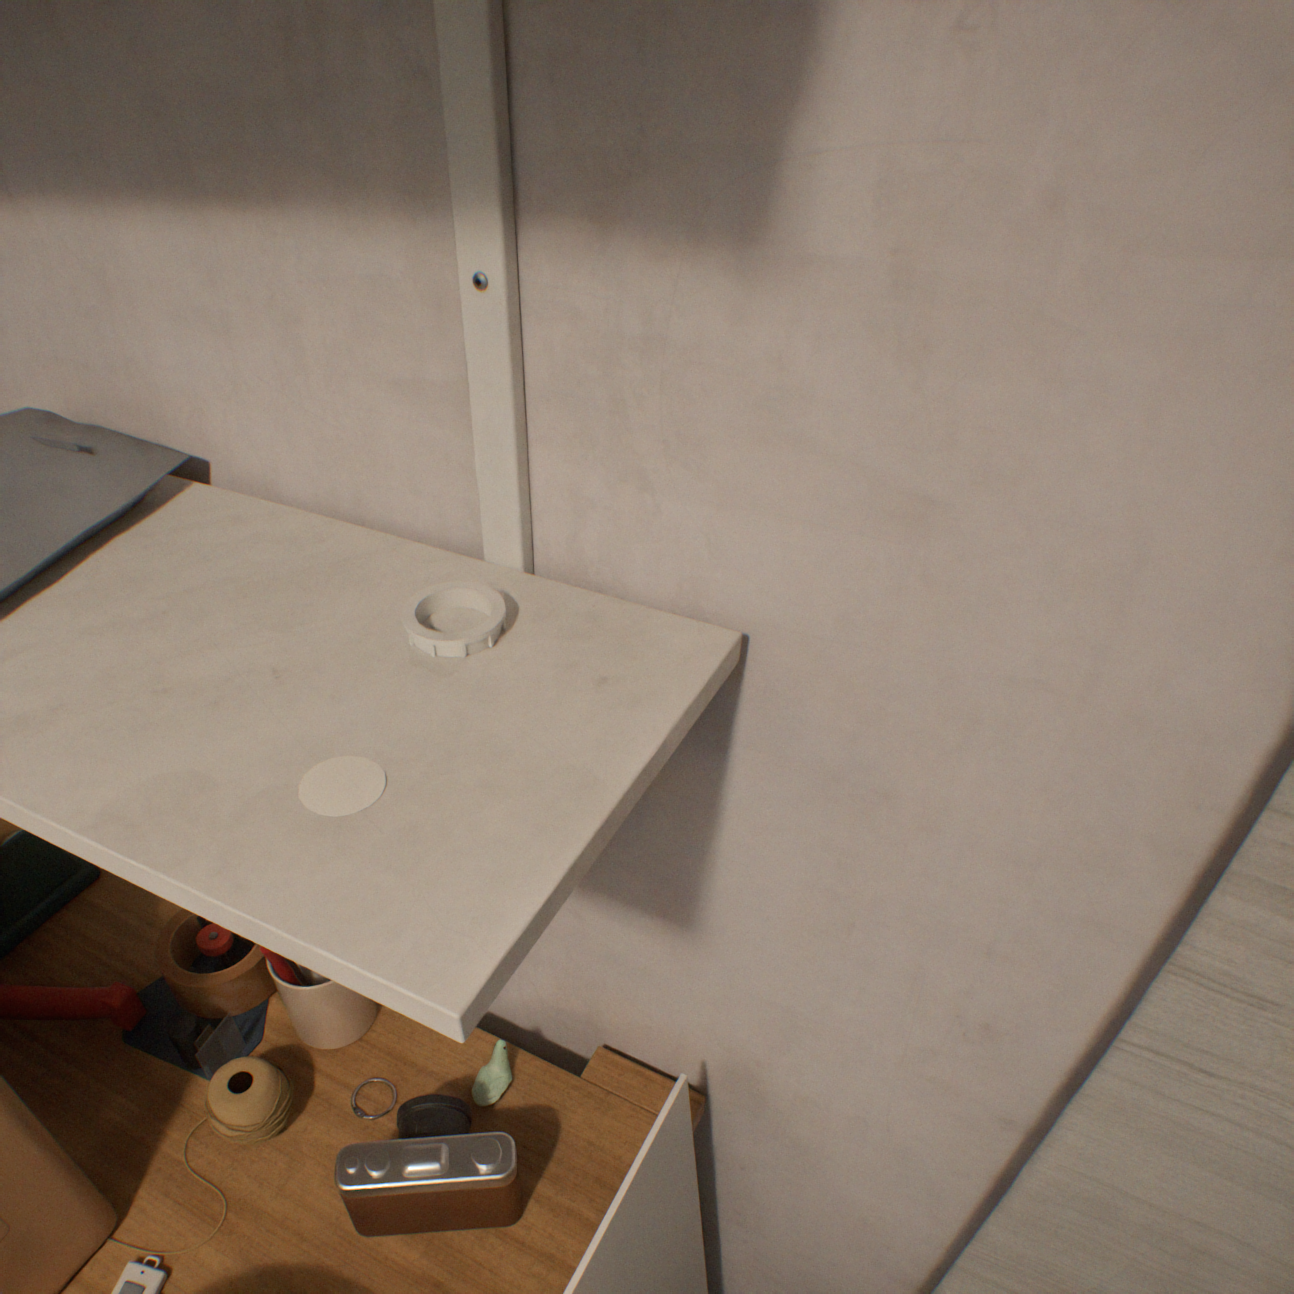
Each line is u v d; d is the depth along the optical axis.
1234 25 0.277
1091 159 0.300
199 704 0.464
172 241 0.511
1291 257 0.294
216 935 0.868
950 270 0.343
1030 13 0.288
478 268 0.426
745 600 0.485
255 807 0.416
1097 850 0.477
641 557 0.499
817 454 0.418
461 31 0.357
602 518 0.496
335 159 0.433
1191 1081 0.429
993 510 0.396
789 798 0.557
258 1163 0.786
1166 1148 0.467
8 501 0.517
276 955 0.761
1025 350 0.348
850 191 0.341
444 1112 0.737
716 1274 1.069
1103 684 0.420
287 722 0.453
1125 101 0.289
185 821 0.412
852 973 0.629
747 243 0.374
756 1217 0.929
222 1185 0.775
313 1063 0.844
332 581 0.531
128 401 0.616
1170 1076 0.433
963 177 0.320
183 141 0.464
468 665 0.476
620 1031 0.829
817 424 0.410
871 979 0.624
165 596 0.529
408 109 0.400
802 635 0.482
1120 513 0.369
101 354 0.599
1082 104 0.293
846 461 0.414
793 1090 0.754
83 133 0.489
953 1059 0.635
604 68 0.352
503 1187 0.691
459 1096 0.816
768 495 0.442
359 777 0.424
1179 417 0.335
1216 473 0.340
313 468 0.575
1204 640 0.383
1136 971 0.512
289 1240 0.743
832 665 0.484
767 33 0.320
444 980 0.351
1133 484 0.359
